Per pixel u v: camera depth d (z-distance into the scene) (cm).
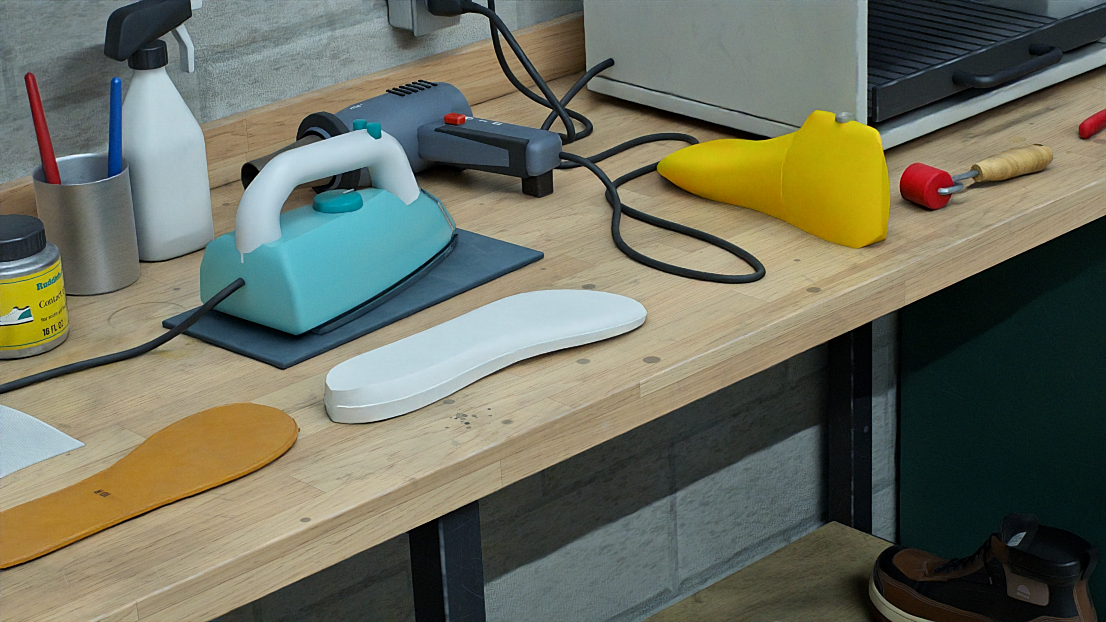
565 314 195.9
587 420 185.9
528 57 259.2
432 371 186.0
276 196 196.8
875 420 321.8
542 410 184.7
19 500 174.6
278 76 240.2
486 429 182.0
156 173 214.3
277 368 194.3
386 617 268.6
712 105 242.1
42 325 198.2
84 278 209.9
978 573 277.6
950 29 254.8
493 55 255.7
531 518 280.8
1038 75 246.7
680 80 244.0
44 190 207.9
